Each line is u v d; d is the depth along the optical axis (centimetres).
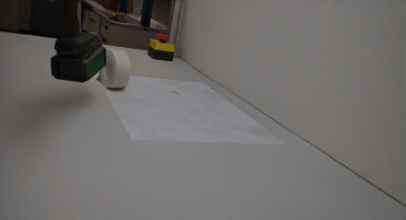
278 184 56.4
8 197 40.2
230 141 69.1
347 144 68.8
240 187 53.0
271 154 67.2
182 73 116.4
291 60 83.9
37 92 73.4
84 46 66.2
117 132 62.7
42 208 39.7
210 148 64.1
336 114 71.5
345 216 51.2
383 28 63.4
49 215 38.8
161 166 54.2
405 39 59.6
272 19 91.0
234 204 48.3
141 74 104.4
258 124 82.4
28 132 56.0
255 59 96.5
